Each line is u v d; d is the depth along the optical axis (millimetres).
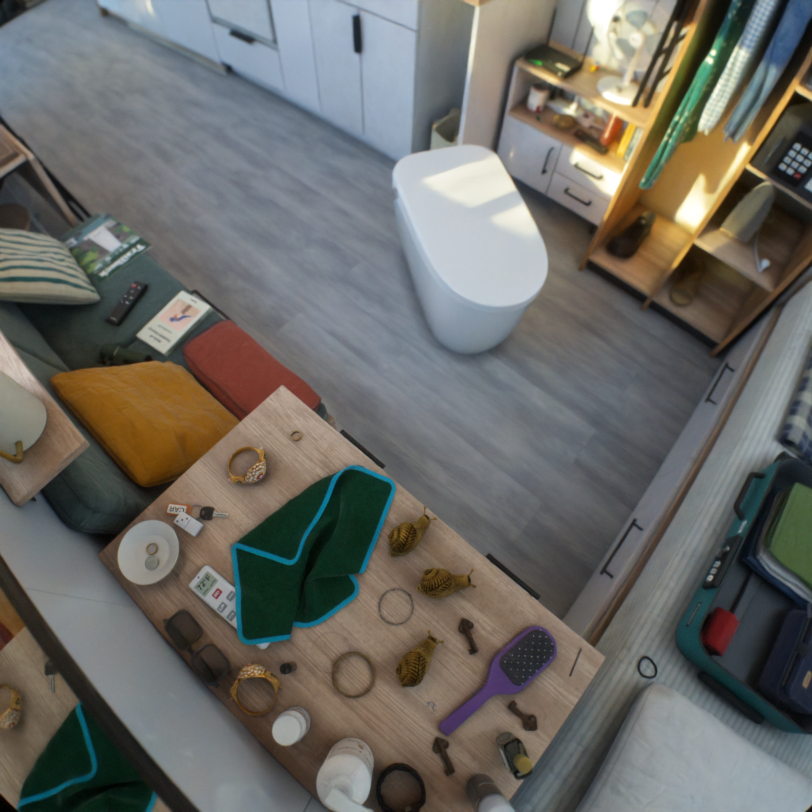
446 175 1716
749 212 1594
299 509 847
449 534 843
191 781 454
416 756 691
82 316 1424
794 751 862
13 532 590
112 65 2858
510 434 1800
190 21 2592
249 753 629
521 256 1595
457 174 1722
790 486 1102
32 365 1055
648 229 2088
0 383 616
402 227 1800
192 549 815
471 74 1736
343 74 2154
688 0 1189
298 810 583
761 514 1052
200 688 693
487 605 794
